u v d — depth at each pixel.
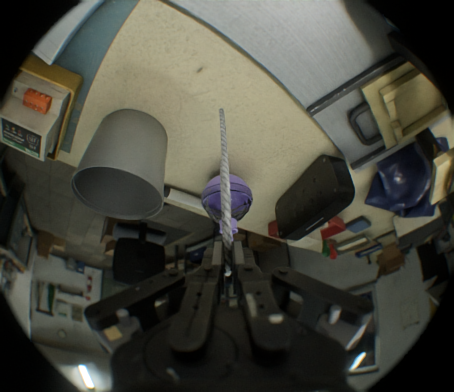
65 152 0.248
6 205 1.452
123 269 1.360
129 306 0.079
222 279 0.122
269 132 0.249
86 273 4.821
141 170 0.178
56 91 0.139
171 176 0.317
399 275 1.409
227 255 0.149
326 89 0.178
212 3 0.110
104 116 0.210
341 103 0.190
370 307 0.066
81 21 0.096
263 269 2.727
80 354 3.440
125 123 0.192
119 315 0.071
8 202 1.484
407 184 0.254
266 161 0.296
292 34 0.132
